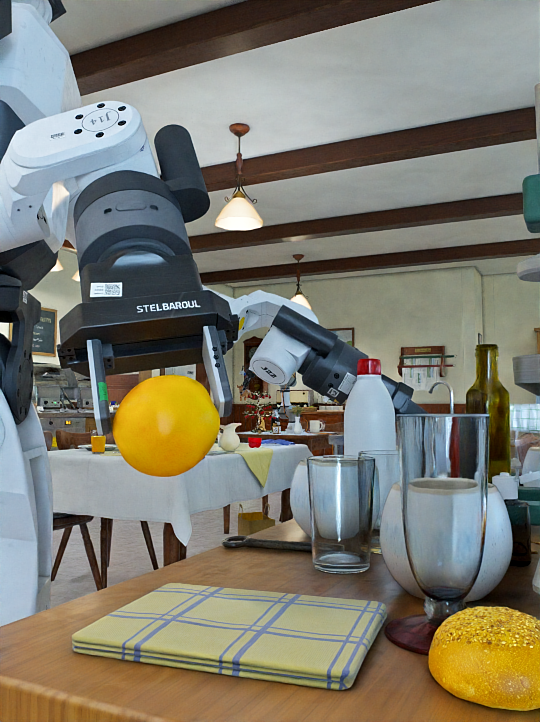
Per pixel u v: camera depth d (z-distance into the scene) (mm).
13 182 517
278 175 4527
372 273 8509
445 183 5080
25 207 531
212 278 8401
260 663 341
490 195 5360
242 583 532
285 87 3556
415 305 8308
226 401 422
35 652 377
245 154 4509
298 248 7181
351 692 326
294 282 9080
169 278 465
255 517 4209
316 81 3489
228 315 460
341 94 3634
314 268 7783
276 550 656
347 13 2645
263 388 9009
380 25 2965
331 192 5307
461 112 3847
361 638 376
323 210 5794
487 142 3942
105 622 404
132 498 2418
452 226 6289
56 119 536
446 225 6256
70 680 338
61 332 437
